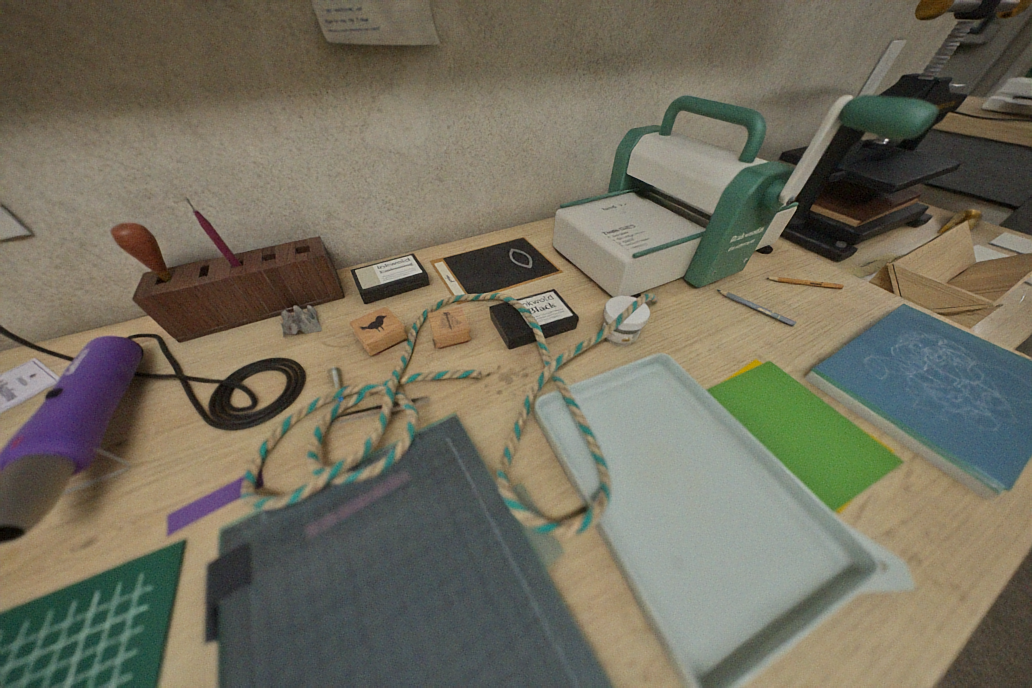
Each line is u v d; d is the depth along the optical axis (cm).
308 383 36.7
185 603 23.2
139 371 37.8
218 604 21.8
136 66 31.5
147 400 35.1
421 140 46.7
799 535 26.1
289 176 42.3
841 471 29.8
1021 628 83.4
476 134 49.5
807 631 20.5
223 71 34.2
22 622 22.2
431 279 50.7
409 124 44.8
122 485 28.9
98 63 30.4
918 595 23.7
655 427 32.7
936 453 29.9
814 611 22.2
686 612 22.8
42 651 21.2
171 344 40.8
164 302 37.4
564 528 23.7
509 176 56.3
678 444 31.5
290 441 31.8
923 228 79.9
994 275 56.0
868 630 22.3
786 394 35.7
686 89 61.5
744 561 24.9
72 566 24.7
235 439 32.0
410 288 48.2
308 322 41.8
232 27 32.6
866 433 32.5
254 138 38.5
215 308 40.3
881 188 63.6
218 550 24.1
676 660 19.9
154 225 39.4
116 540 25.9
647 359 36.4
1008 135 87.6
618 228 47.2
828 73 76.5
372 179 47.0
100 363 32.6
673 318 44.5
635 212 50.8
